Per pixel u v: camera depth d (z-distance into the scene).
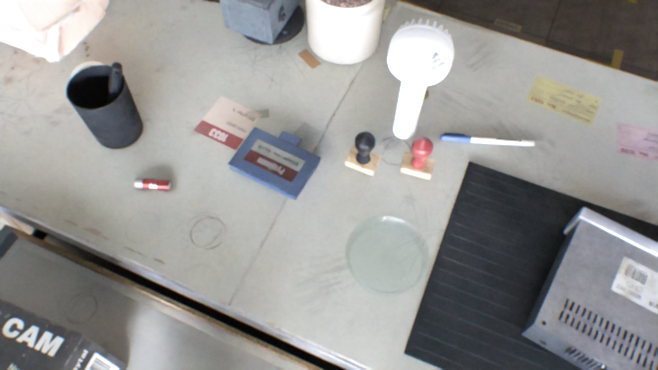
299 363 0.751
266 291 0.717
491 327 0.696
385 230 0.764
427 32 0.662
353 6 0.814
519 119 0.864
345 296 0.716
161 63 0.905
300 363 0.750
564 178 0.812
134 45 0.923
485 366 0.672
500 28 2.277
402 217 0.774
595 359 0.632
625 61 2.200
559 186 0.805
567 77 0.908
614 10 2.341
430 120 0.859
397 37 0.678
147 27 0.944
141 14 0.959
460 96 0.884
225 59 0.912
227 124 0.846
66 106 0.857
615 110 0.876
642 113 0.874
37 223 0.761
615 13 2.332
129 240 0.748
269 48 0.926
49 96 0.866
